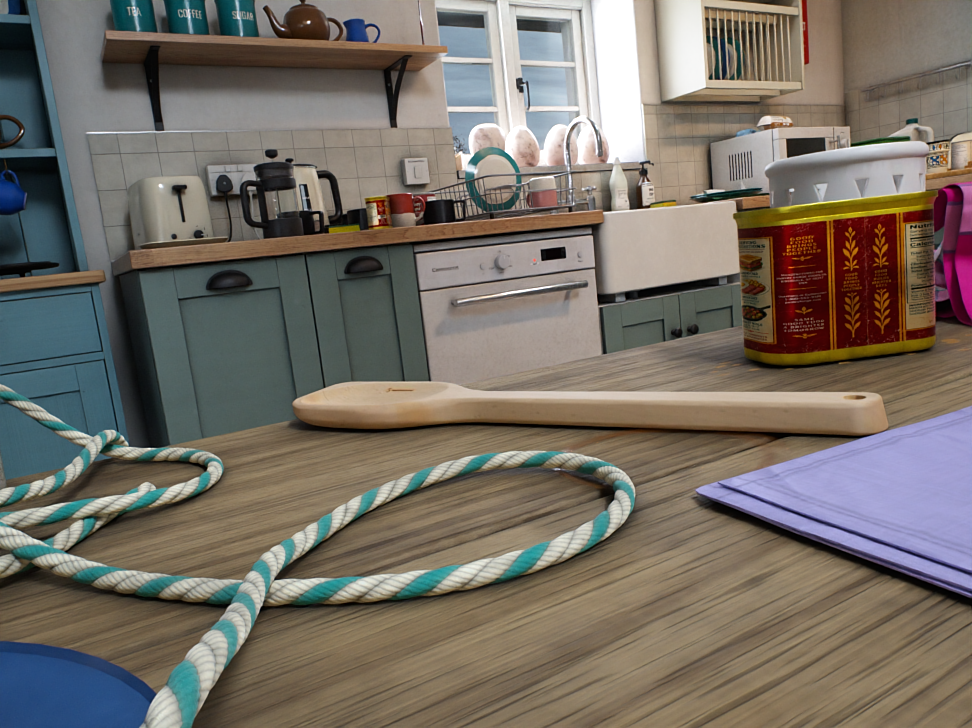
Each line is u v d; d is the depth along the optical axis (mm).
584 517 212
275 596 174
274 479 287
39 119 1963
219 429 1720
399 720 128
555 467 256
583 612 158
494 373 2088
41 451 1665
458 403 339
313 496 260
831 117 3636
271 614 173
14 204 1762
